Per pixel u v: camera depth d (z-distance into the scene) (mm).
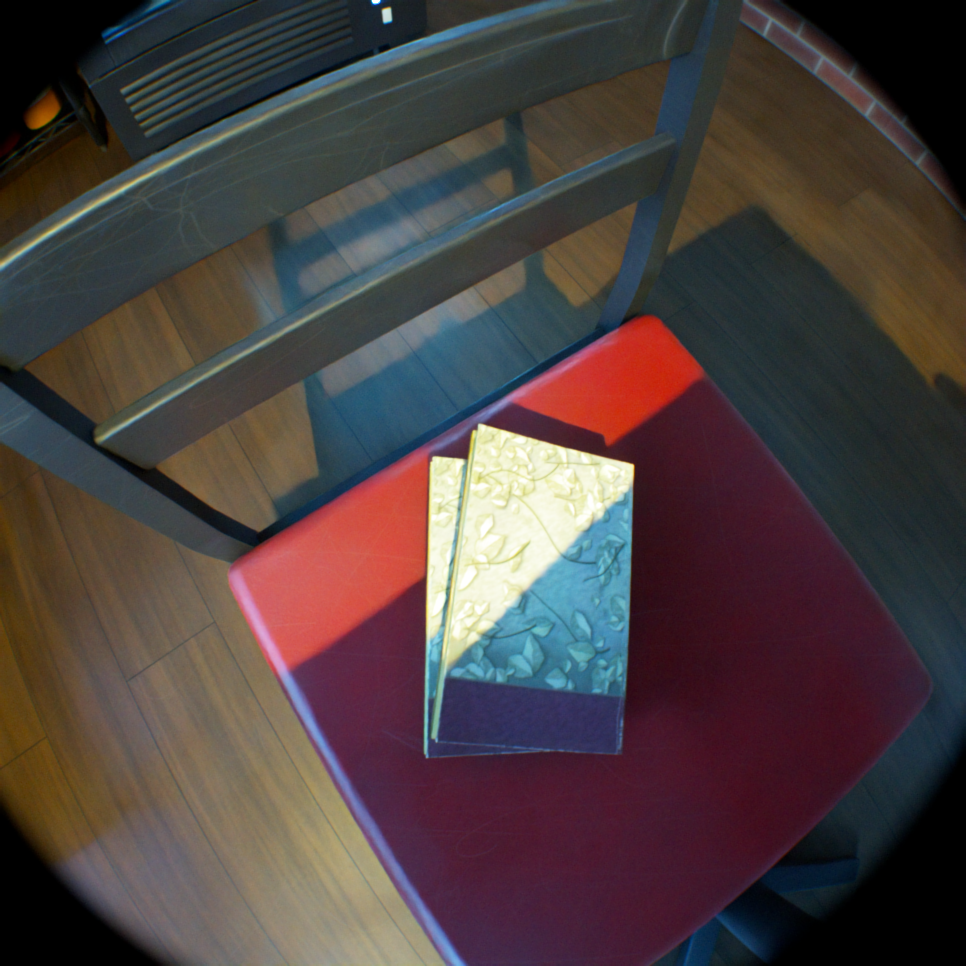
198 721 737
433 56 166
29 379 183
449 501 299
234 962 626
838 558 347
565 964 269
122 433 218
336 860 682
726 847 290
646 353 396
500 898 282
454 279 272
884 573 815
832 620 334
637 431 376
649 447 372
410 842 292
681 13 203
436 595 283
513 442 291
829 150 1142
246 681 757
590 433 375
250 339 228
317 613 333
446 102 187
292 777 717
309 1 850
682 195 317
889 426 902
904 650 327
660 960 636
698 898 280
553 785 303
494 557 270
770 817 295
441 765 306
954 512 850
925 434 899
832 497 857
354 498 359
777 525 355
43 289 152
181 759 719
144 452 239
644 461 369
